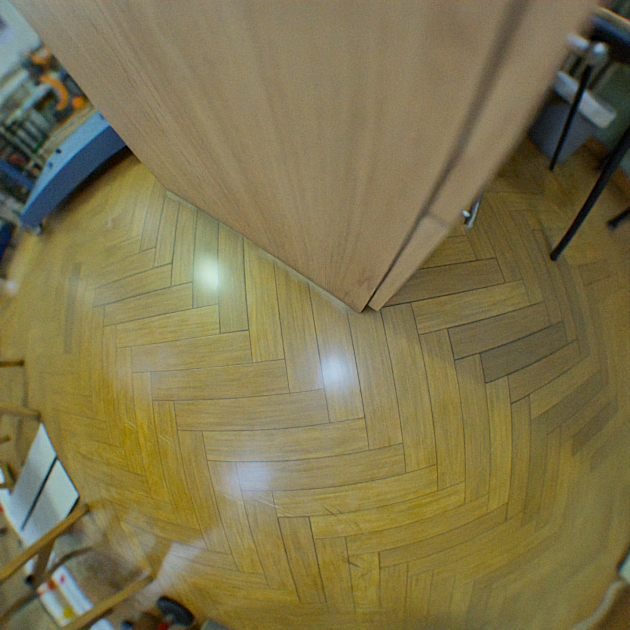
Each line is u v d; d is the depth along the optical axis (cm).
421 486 28.8
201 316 41.9
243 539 29.0
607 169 11.7
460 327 35.4
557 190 39.9
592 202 17.9
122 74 12.2
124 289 46.6
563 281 33.5
